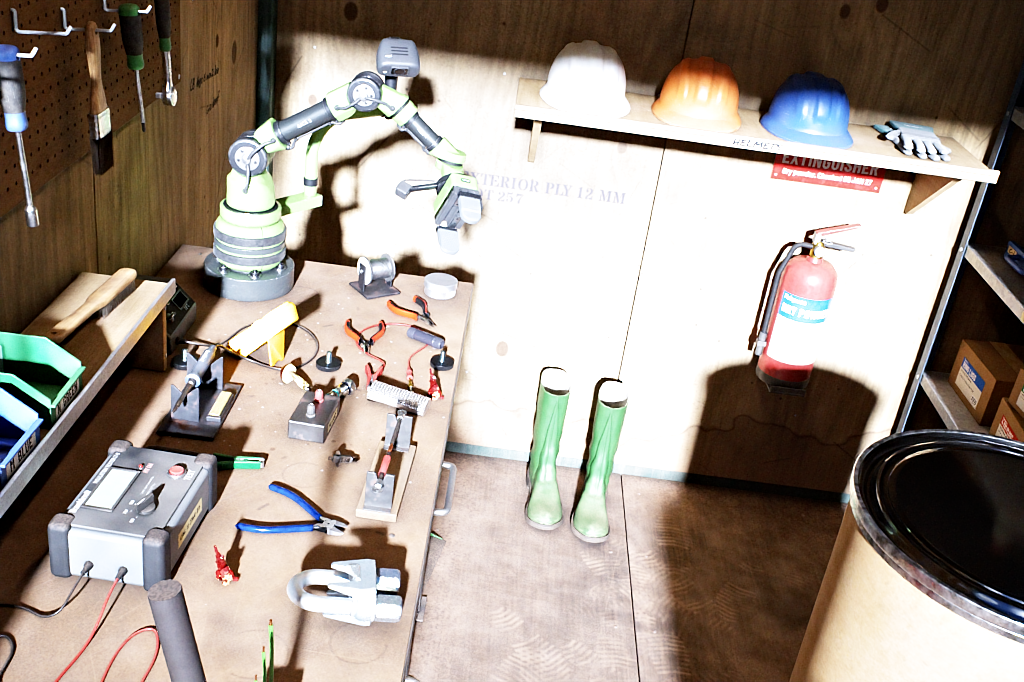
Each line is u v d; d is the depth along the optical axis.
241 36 2.611
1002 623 1.547
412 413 1.843
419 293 2.272
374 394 1.841
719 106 2.601
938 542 1.692
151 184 2.097
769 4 2.729
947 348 3.144
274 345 1.911
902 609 1.668
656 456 3.349
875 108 2.837
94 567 1.365
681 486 3.376
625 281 3.087
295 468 1.656
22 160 1.351
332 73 2.851
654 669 2.642
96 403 1.744
